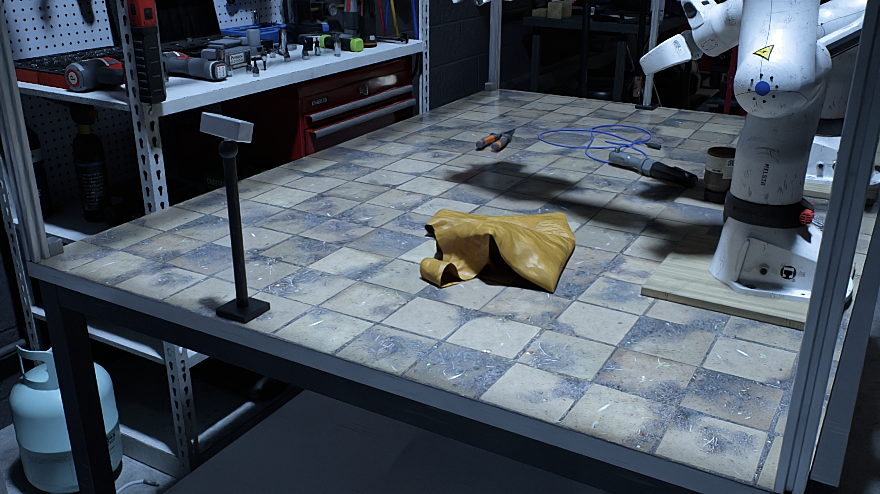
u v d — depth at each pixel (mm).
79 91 1962
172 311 1316
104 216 2209
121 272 1432
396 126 2423
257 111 2425
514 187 1888
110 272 1431
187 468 2187
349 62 2439
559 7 4710
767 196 1295
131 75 1806
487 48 4634
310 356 1190
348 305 1316
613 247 1551
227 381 2472
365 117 2573
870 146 737
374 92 2659
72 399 1573
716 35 1583
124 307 1394
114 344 2178
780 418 1026
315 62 2376
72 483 2106
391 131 2367
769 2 1200
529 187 1889
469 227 1407
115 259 1485
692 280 1373
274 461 1922
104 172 2217
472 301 1332
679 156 2138
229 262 1475
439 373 1123
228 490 1825
